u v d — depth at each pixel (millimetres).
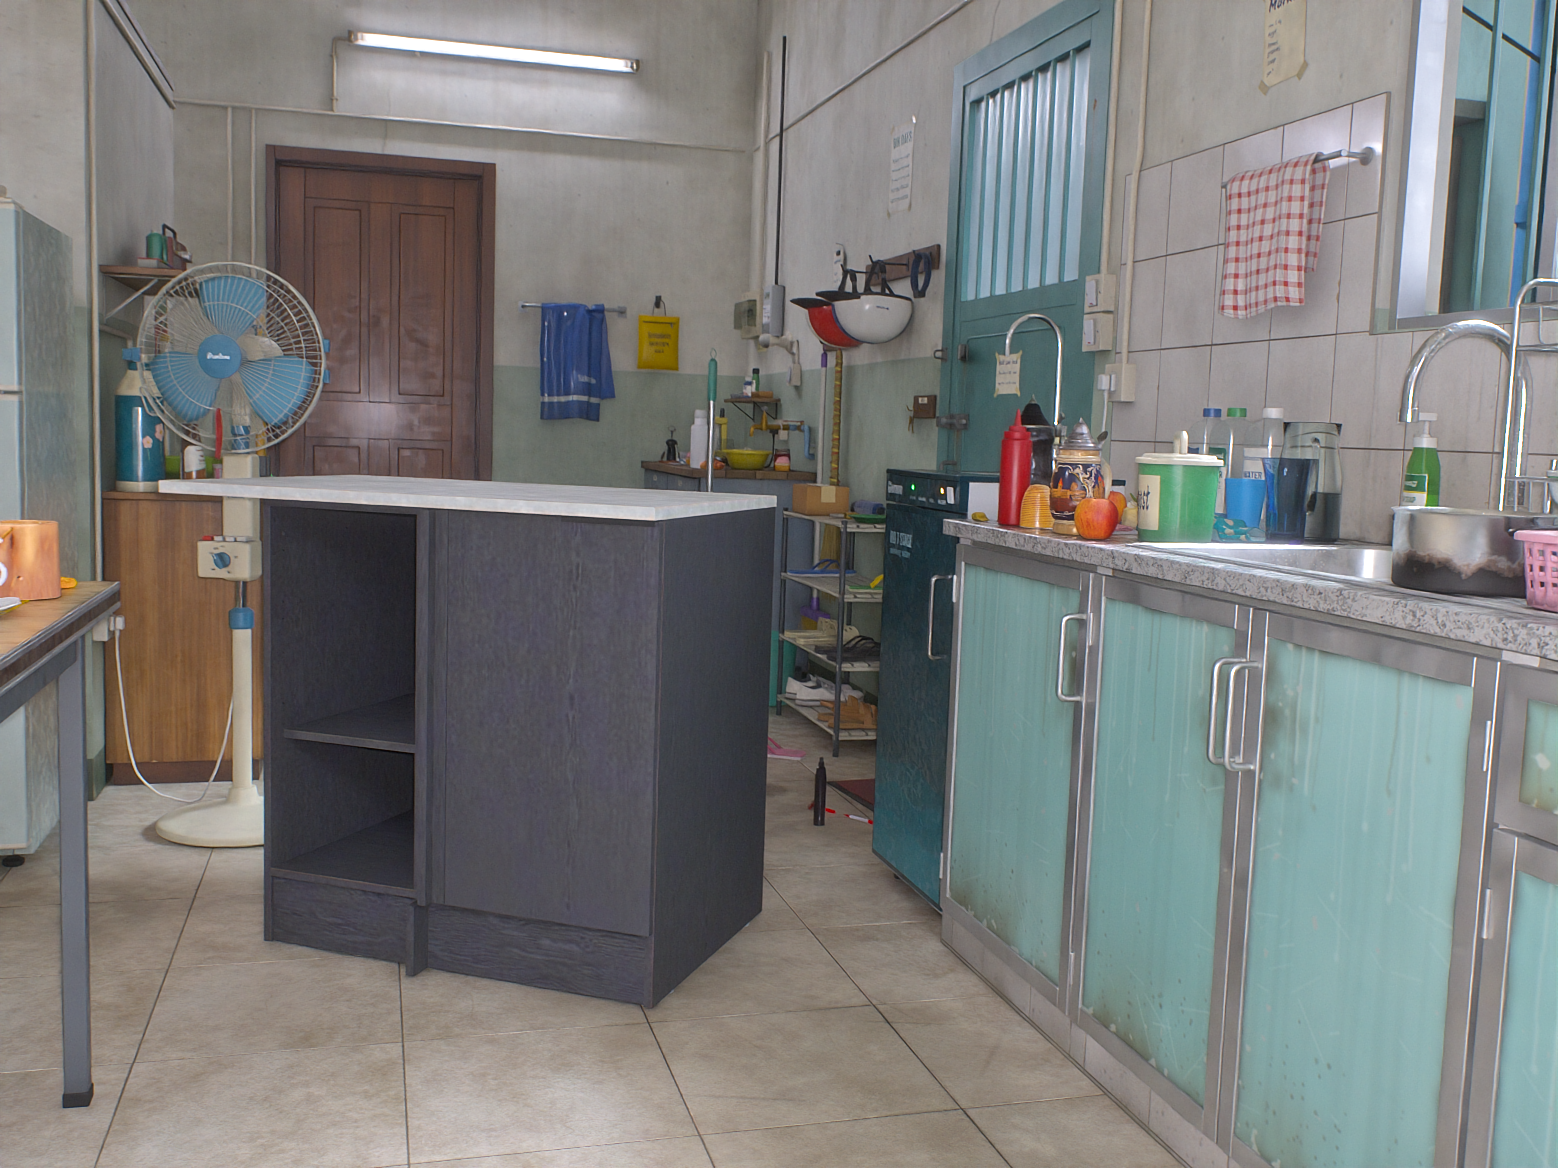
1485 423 2231
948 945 2845
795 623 5667
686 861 2596
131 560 3811
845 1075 2270
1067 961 2313
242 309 3276
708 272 6595
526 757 2507
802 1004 2545
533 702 2493
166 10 5886
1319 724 1709
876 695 4941
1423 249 2468
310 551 2777
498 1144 2016
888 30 4860
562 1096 2166
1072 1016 2296
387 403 6361
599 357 6431
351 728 2759
